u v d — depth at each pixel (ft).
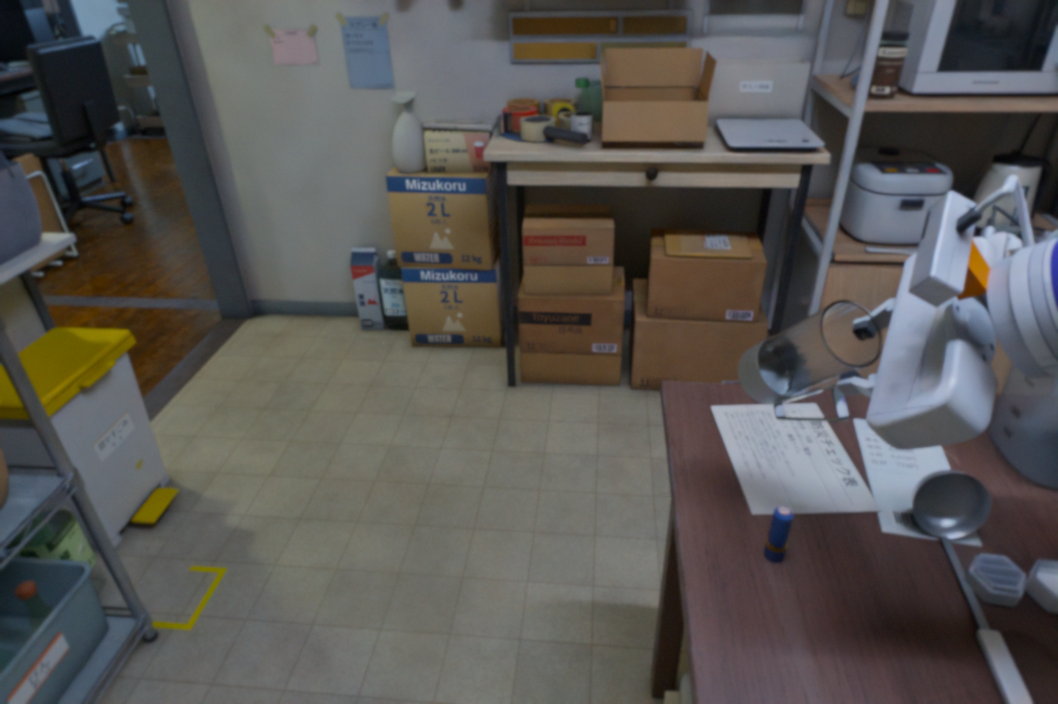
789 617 2.164
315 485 6.075
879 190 6.055
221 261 8.360
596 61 6.875
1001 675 1.942
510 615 4.874
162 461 6.023
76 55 10.464
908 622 2.140
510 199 7.758
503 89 7.130
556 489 5.971
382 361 7.833
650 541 5.441
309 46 7.082
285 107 7.447
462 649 4.649
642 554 5.329
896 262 6.299
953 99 5.560
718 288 6.558
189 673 4.536
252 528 5.645
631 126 5.762
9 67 11.900
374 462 6.326
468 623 4.824
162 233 11.421
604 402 7.065
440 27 6.870
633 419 6.809
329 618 4.882
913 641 2.083
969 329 1.746
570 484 6.022
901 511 2.542
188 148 7.631
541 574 5.181
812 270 6.720
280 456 6.426
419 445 6.525
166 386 7.477
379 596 5.037
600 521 5.636
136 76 16.230
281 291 8.697
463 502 5.856
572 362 7.212
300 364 7.812
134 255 10.638
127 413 5.497
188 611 4.956
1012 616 2.151
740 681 1.983
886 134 7.004
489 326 7.882
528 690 4.388
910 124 6.931
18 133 10.692
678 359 6.991
